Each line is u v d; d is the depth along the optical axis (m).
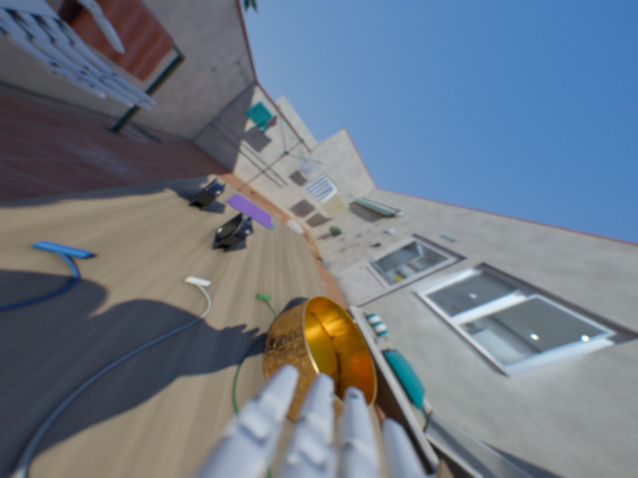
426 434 0.946
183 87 1.864
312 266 0.648
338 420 0.216
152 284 0.175
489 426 1.145
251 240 0.427
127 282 0.160
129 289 0.157
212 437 0.125
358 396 0.077
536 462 0.979
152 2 1.080
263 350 0.212
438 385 1.412
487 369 1.331
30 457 0.079
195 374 0.146
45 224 0.148
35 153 0.790
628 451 0.875
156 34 0.962
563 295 1.397
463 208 2.642
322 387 0.071
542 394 1.125
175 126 2.392
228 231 0.296
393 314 2.041
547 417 1.058
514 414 1.127
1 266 0.114
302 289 0.429
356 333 0.326
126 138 1.487
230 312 0.219
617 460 0.874
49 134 0.927
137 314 0.147
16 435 0.080
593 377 1.071
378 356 1.327
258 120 2.926
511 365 1.335
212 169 2.698
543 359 1.267
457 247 2.220
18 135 0.795
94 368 0.110
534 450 1.007
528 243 1.808
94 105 1.405
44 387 0.093
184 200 0.339
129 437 0.101
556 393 1.100
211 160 3.081
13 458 0.076
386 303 2.193
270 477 0.130
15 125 0.821
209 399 0.140
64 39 0.170
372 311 2.218
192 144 2.950
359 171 4.413
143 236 0.210
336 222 4.778
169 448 0.108
